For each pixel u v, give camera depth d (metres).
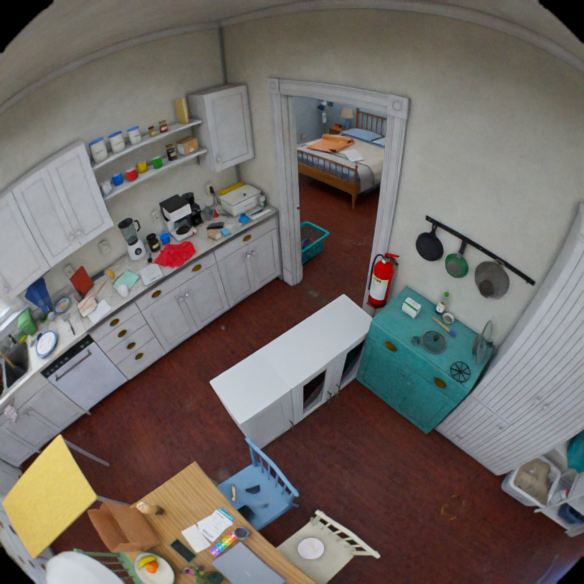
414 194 1.671
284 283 3.478
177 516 1.275
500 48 0.717
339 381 2.399
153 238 2.431
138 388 2.625
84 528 1.574
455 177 1.392
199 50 1.827
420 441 2.210
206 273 2.647
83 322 2.013
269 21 1.474
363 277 3.495
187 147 2.220
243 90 2.095
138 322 2.352
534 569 0.993
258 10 1.389
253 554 1.133
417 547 1.584
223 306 3.044
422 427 2.156
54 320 2.036
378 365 2.187
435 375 1.728
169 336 2.717
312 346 2.009
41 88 1.088
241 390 1.811
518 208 1.188
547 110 0.753
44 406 1.890
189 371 2.760
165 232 2.714
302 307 3.235
